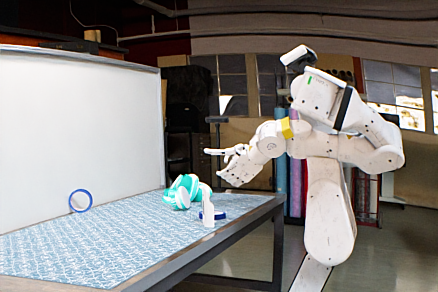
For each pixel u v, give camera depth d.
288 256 3.768
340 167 1.305
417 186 6.288
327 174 1.291
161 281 1.162
